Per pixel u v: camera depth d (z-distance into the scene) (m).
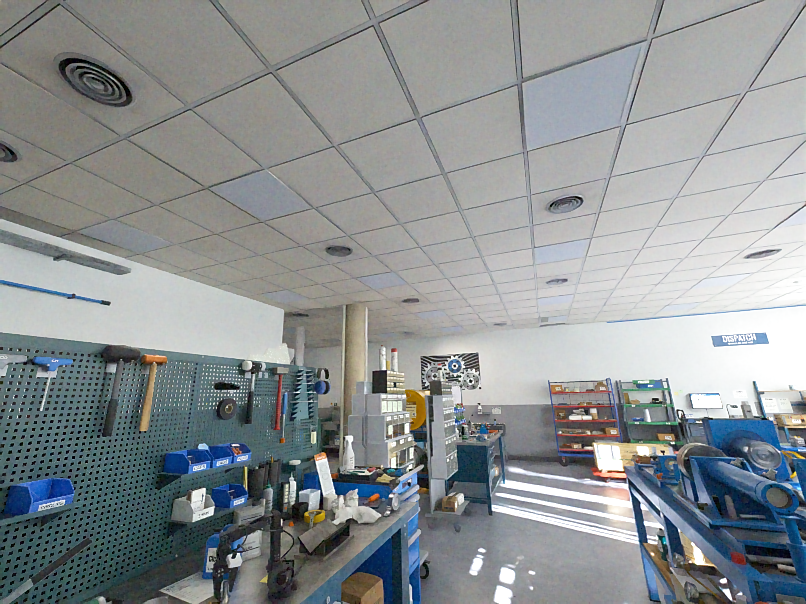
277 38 1.646
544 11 1.562
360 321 6.222
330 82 1.877
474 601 2.672
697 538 1.537
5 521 0.934
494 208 3.182
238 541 1.337
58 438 1.165
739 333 7.355
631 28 1.646
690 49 1.756
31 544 1.079
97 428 1.266
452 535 3.935
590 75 1.874
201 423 1.642
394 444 2.956
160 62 1.751
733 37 1.705
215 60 1.745
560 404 7.992
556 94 1.985
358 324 6.185
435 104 2.036
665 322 7.891
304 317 7.199
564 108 2.084
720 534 1.466
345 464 2.630
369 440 2.922
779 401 6.860
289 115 2.088
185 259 4.142
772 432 2.133
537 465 7.671
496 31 1.640
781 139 2.410
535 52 1.745
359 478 2.385
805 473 1.514
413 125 2.187
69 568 1.153
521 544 3.660
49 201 2.911
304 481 2.203
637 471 2.709
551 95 1.991
